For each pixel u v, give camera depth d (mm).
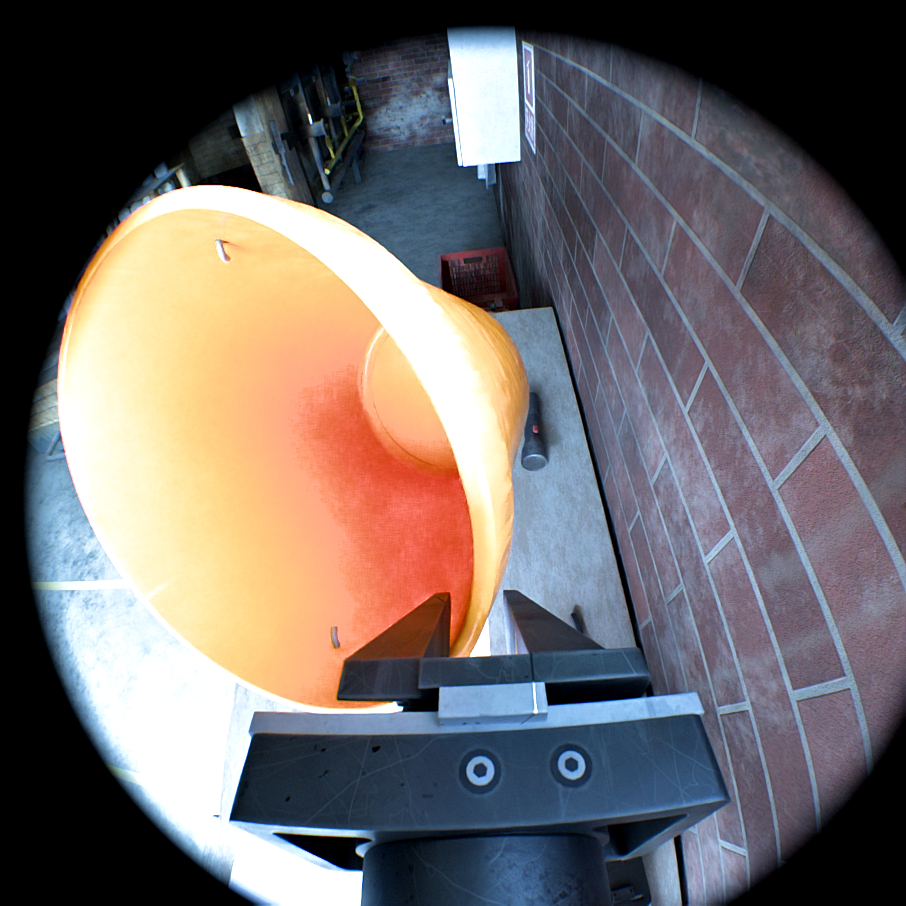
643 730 82
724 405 307
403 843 72
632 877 401
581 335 760
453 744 80
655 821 91
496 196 2808
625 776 75
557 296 956
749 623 297
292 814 68
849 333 177
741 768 309
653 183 366
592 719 84
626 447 564
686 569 407
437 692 87
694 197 299
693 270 323
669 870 418
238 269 207
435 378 123
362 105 3558
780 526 253
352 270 116
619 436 591
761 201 222
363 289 117
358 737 81
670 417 411
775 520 258
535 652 97
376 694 88
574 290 772
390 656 97
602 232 551
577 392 851
